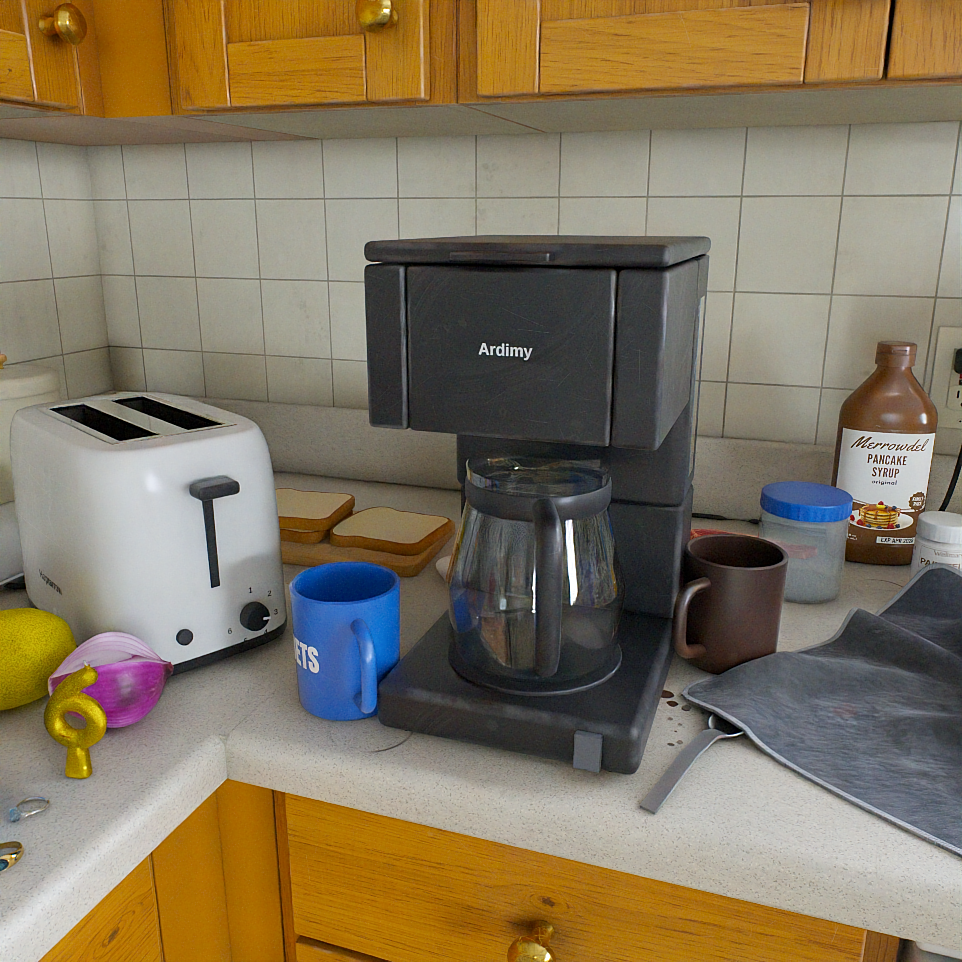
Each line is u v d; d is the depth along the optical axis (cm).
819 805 56.7
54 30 81.3
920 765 60.4
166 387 136.6
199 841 71.9
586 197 108.5
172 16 86.8
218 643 73.2
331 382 126.9
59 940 50.6
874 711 66.9
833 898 51.6
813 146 99.0
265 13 82.4
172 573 69.4
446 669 65.5
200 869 72.4
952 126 94.2
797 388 106.2
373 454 124.5
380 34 78.7
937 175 95.8
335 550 95.5
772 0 68.7
